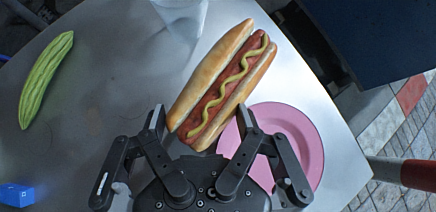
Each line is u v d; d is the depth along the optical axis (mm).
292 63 272
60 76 256
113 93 255
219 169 107
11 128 238
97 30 270
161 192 94
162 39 271
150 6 280
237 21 280
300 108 261
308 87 267
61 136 241
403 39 480
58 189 228
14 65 256
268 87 264
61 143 240
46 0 977
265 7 1103
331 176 246
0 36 1018
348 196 242
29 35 1023
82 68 259
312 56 1060
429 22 364
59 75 256
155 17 277
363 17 588
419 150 995
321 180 245
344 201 241
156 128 137
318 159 234
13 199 194
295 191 93
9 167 228
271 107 243
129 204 93
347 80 907
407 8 411
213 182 100
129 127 248
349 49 739
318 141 237
